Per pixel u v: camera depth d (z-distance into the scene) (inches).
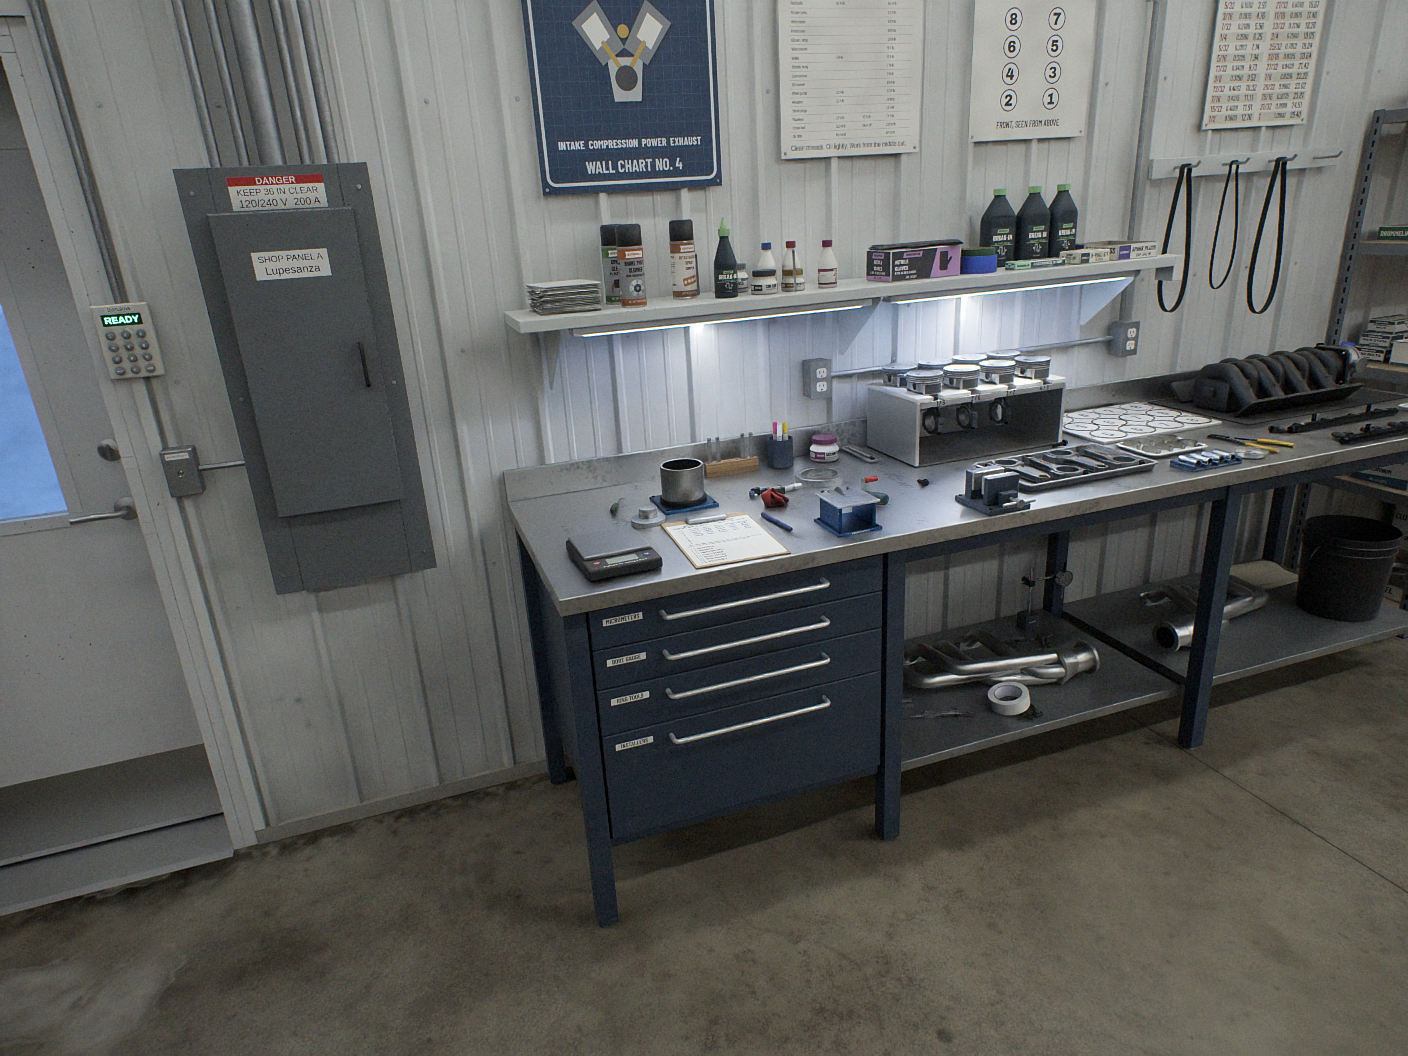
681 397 104.39
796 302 93.36
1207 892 88.14
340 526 91.79
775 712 86.49
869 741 91.63
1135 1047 73.05
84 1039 79.94
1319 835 94.79
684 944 85.57
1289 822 96.87
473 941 87.53
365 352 85.90
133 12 77.22
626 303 89.78
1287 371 117.27
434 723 106.63
